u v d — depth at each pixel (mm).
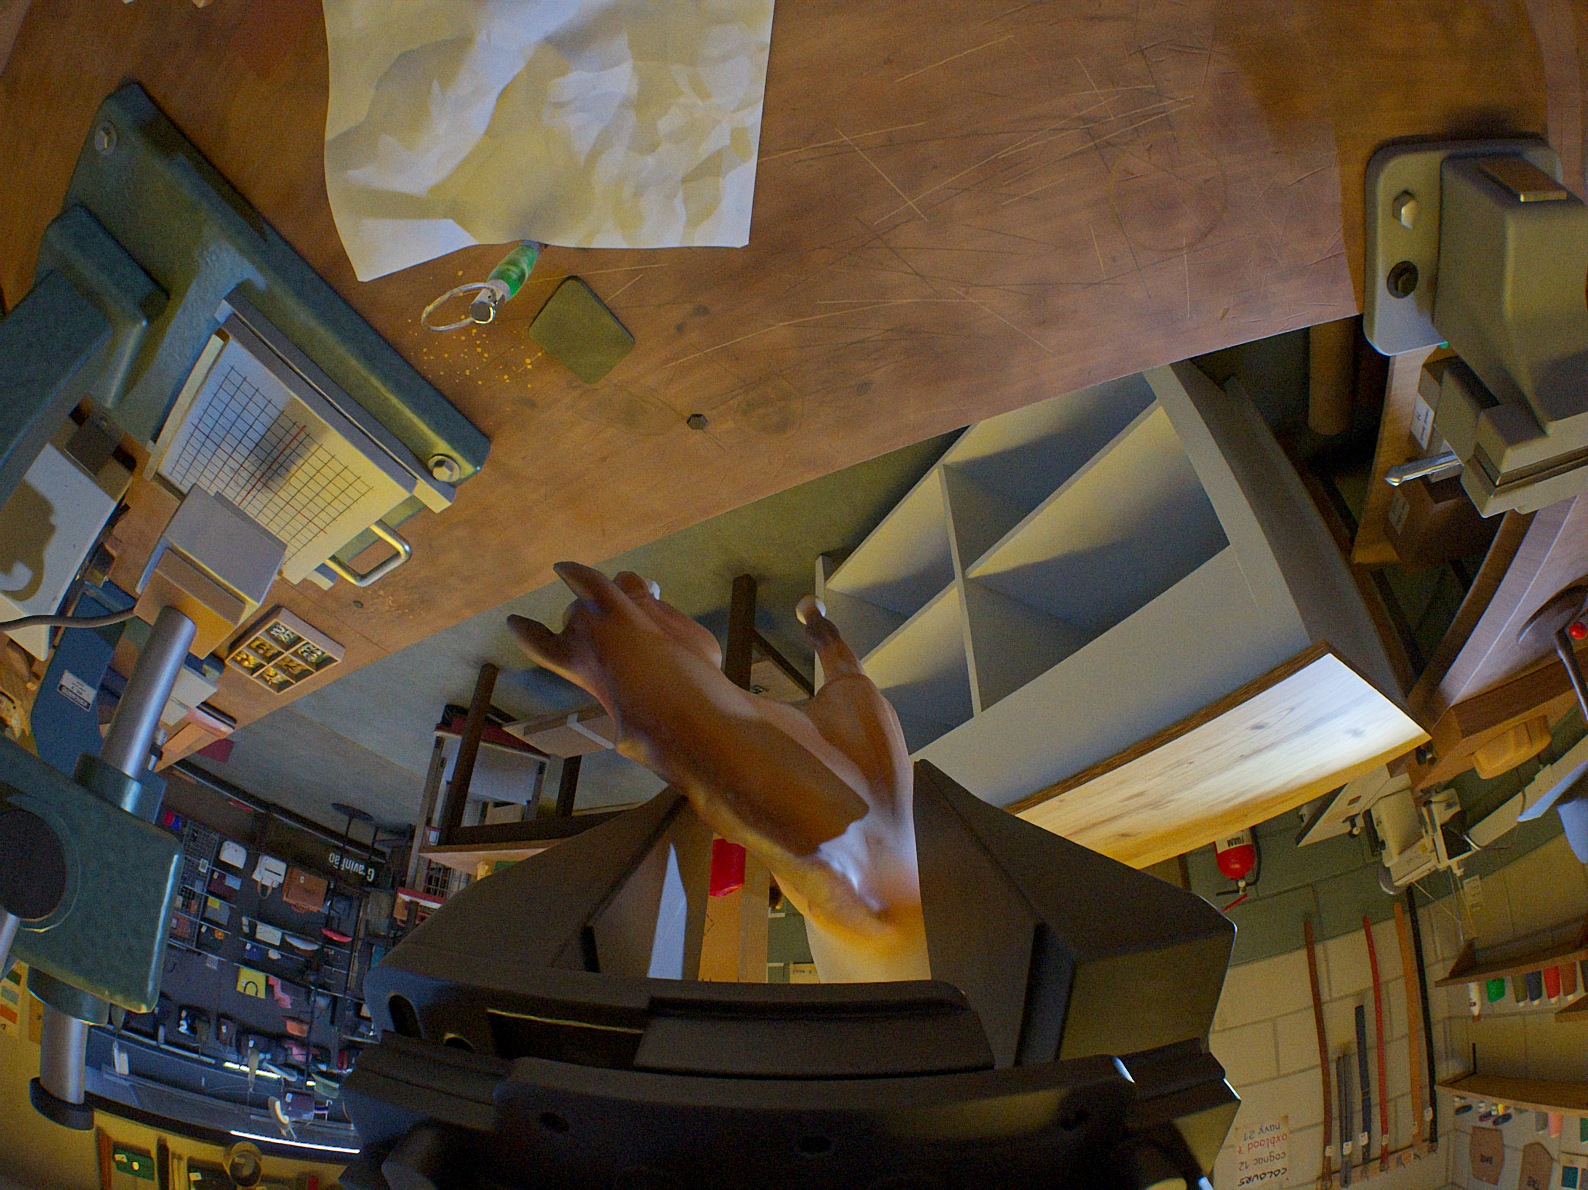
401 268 250
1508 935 942
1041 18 174
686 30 184
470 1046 54
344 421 293
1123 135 211
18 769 129
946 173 238
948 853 102
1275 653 586
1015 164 231
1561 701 568
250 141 186
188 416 263
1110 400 1190
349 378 286
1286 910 1787
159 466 290
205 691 530
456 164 217
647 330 308
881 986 54
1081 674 854
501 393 336
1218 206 229
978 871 86
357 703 2711
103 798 171
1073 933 60
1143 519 1034
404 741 3051
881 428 359
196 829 4106
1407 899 1504
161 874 184
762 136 227
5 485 151
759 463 383
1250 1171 1329
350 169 196
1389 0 111
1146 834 978
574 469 386
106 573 341
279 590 491
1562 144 111
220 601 248
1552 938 724
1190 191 227
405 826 4567
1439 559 903
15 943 102
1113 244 256
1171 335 293
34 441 166
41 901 108
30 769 135
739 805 103
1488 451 190
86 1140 876
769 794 107
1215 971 56
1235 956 1806
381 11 146
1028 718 924
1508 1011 855
